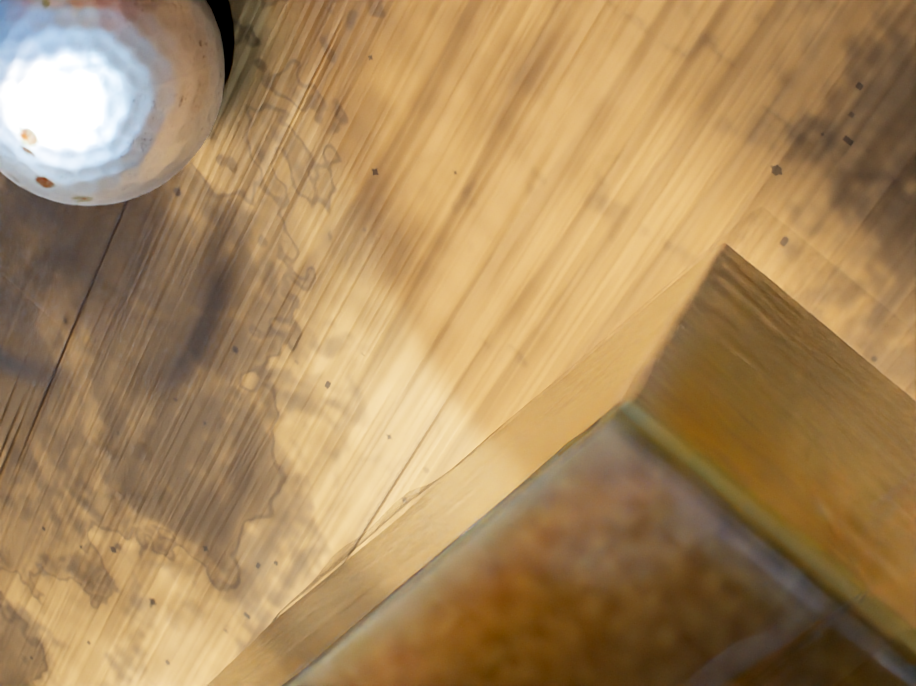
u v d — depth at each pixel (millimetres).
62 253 342
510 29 276
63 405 358
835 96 254
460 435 311
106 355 347
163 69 275
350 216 305
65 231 339
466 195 291
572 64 273
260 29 299
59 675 394
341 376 319
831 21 250
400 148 294
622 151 274
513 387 302
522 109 280
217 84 288
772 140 261
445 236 297
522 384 301
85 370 351
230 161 313
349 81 294
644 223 277
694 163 269
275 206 312
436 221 296
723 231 271
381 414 318
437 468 317
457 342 304
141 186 287
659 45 264
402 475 321
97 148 275
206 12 286
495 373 302
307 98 299
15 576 388
